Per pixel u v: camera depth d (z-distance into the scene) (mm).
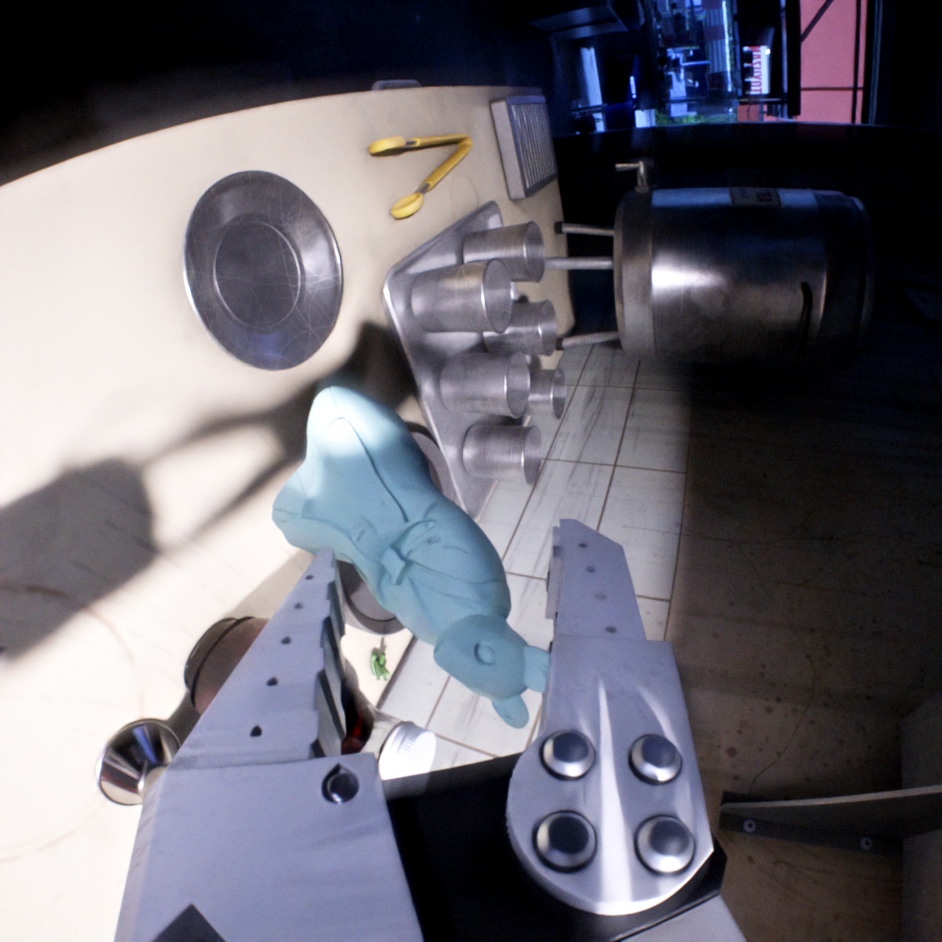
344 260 315
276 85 1003
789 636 378
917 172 816
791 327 495
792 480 512
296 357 270
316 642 75
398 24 1372
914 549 391
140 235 179
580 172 1266
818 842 244
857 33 2347
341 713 79
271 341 259
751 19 2719
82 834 164
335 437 109
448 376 447
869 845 226
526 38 2491
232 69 869
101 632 186
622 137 1088
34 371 147
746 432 594
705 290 518
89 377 171
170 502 220
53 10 473
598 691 53
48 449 158
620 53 3404
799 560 432
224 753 52
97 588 184
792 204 451
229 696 62
